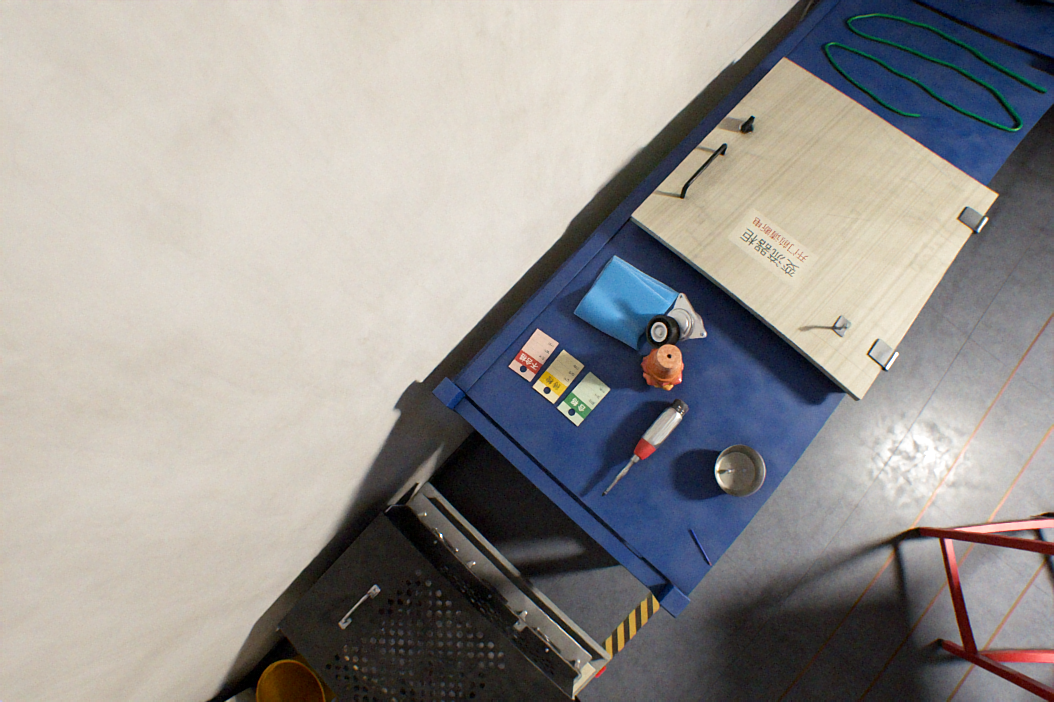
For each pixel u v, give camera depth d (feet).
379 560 3.798
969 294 5.229
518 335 3.238
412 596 3.707
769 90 3.358
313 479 3.008
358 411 2.896
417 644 3.611
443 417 4.161
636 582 4.913
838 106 3.274
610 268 3.279
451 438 4.748
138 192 1.103
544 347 3.209
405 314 2.589
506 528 5.180
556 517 5.157
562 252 3.719
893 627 4.497
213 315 1.568
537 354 3.203
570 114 2.465
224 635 3.515
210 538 2.456
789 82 3.361
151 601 2.367
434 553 4.170
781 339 3.069
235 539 2.688
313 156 1.472
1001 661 3.972
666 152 3.957
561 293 3.293
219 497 2.287
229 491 2.327
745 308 3.038
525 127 2.253
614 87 2.597
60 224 1.009
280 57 1.160
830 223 3.062
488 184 2.358
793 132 3.253
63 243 1.038
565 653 4.200
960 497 4.720
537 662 3.579
